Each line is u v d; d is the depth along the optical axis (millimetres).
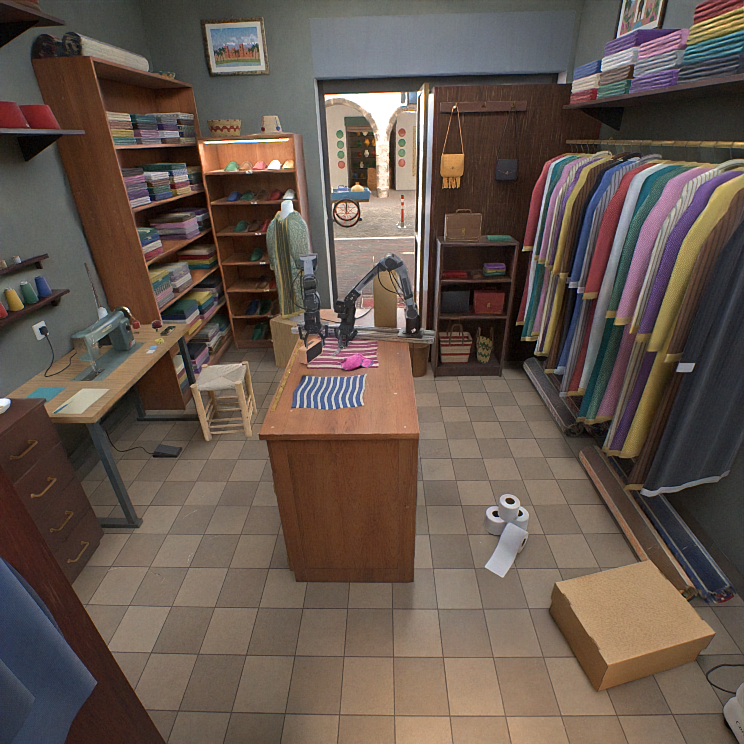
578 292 2258
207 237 4039
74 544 1951
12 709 786
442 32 3332
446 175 3095
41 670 871
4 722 768
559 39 3333
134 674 1644
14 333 2151
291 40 3379
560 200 2541
